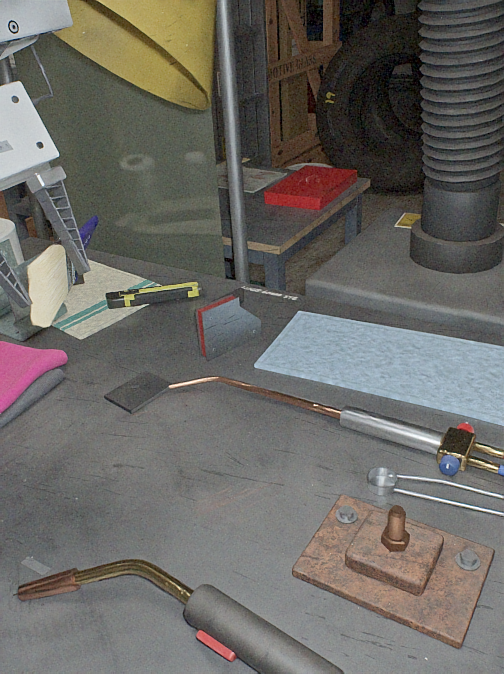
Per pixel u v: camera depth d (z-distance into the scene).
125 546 0.709
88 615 0.637
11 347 1.048
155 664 0.589
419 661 0.578
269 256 1.443
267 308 1.159
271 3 3.616
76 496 0.779
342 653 0.588
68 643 0.612
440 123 1.207
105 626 0.625
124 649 0.603
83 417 0.912
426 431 0.801
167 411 0.914
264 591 0.649
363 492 0.759
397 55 4.185
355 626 0.611
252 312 1.149
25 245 1.481
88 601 0.651
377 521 0.675
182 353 1.044
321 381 0.953
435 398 0.898
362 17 6.567
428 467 0.789
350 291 1.300
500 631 0.598
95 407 0.931
